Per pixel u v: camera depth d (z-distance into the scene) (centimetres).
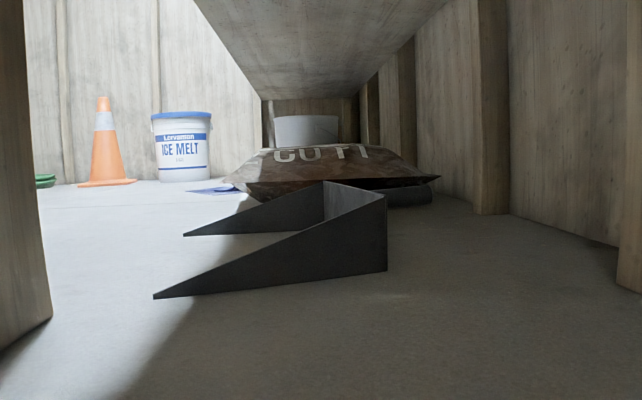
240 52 116.7
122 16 224.6
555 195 56.0
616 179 43.4
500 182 69.4
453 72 92.3
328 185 58.4
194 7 226.8
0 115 23.5
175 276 39.4
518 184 66.6
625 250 30.2
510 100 67.3
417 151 125.9
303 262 36.5
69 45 224.6
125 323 27.8
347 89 197.3
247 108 237.0
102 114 198.3
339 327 26.9
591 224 48.2
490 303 29.7
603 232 46.0
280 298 32.9
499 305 29.2
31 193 26.7
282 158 79.3
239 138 239.1
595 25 44.6
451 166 97.7
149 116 233.9
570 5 48.8
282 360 22.6
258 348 24.1
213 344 24.7
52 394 18.5
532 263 39.5
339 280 37.1
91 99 230.0
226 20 87.0
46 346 23.7
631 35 28.1
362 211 37.8
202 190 139.3
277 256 35.7
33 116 228.7
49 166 233.5
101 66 227.8
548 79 55.6
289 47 114.0
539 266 38.3
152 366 21.8
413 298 31.8
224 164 240.6
